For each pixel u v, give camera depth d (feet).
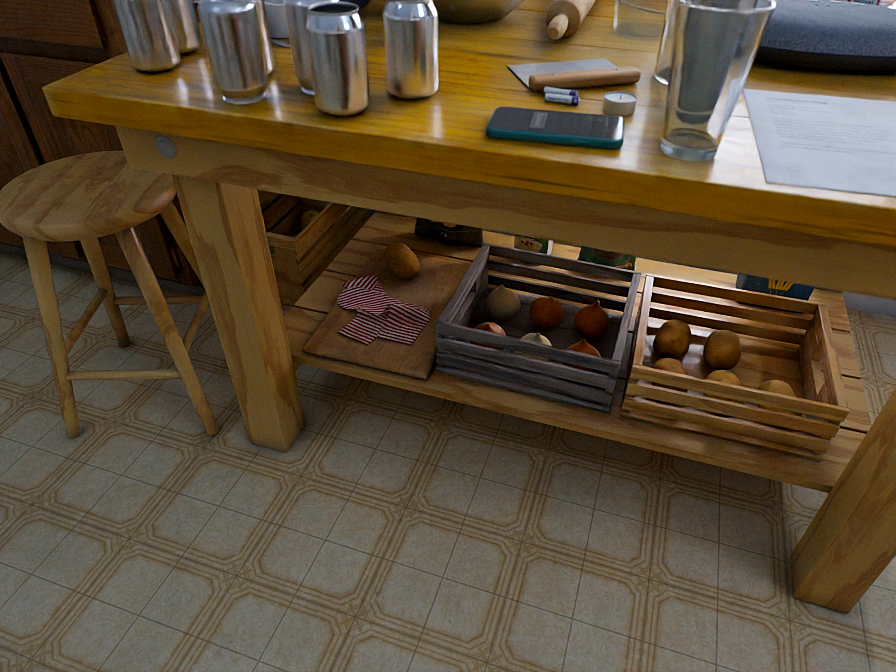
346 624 3.565
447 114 2.556
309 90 2.712
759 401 3.492
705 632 3.534
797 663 3.408
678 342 4.124
